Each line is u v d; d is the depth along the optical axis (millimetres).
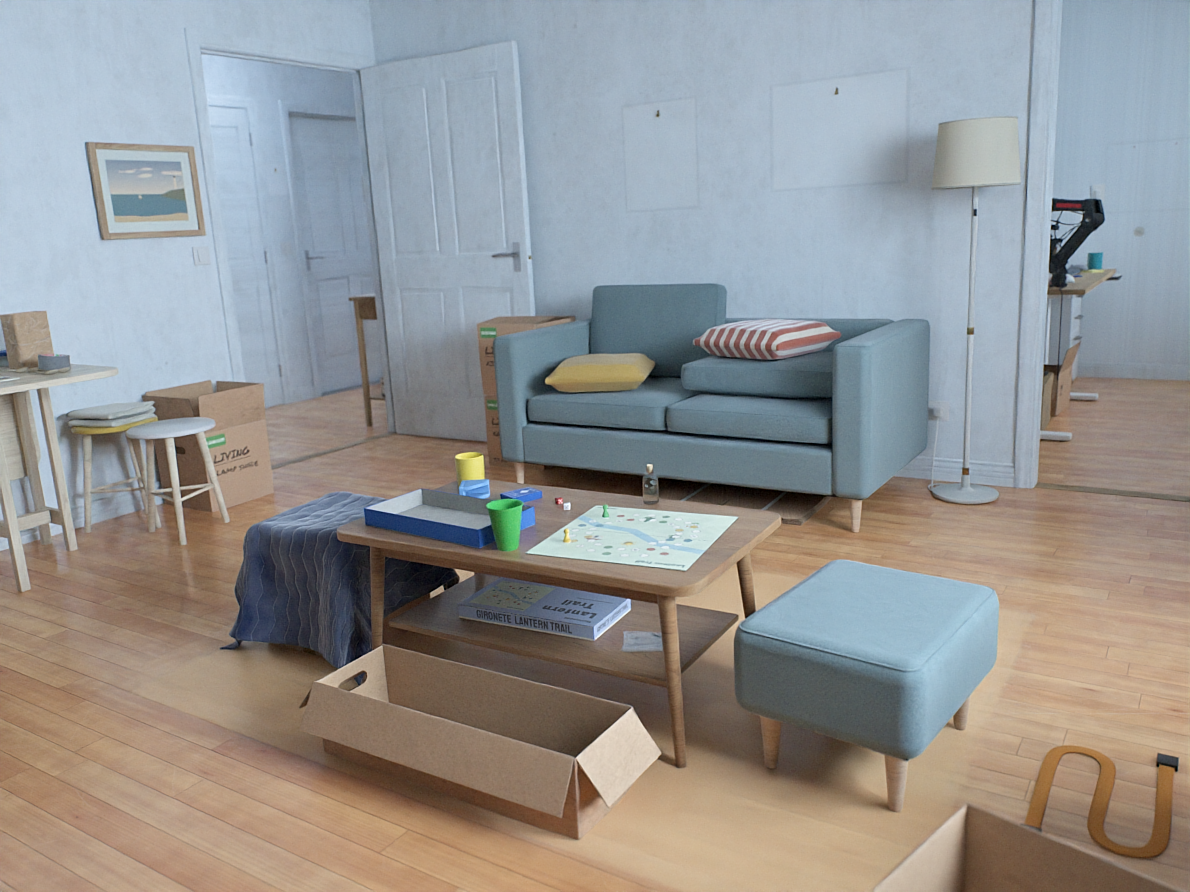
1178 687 2265
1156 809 1812
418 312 5363
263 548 2687
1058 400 5169
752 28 4125
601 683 2444
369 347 7681
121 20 4098
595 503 2505
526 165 4911
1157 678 2312
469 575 3266
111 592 3296
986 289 3837
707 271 4486
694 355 4224
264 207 6654
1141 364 6083
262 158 6604
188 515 4194
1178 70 5659
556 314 5009
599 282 4823
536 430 4134
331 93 7084
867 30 3872
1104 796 1860
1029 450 3870
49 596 3291
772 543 3417
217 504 4231
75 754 2240
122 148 4108
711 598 2951
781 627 1917
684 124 4390
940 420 4039
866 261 4073
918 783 1944
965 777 1956
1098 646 2494
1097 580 2925
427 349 5387
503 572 2215
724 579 3102
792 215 4206
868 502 3835
